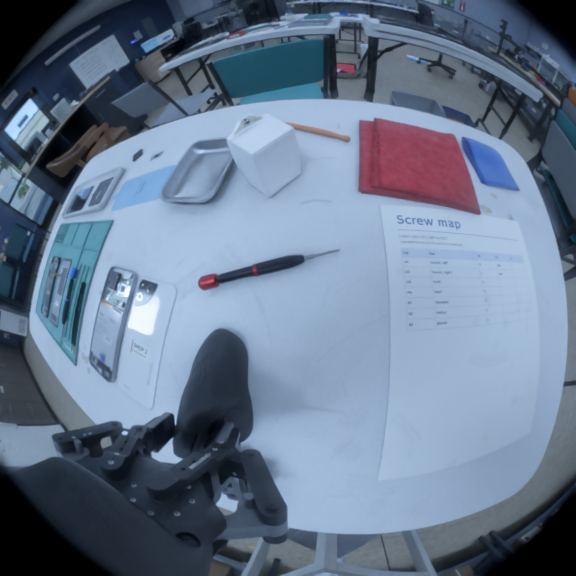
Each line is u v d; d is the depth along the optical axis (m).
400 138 0.226
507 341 0.146
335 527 0.113
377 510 0.116
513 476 0.081
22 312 1.306
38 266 1.593
